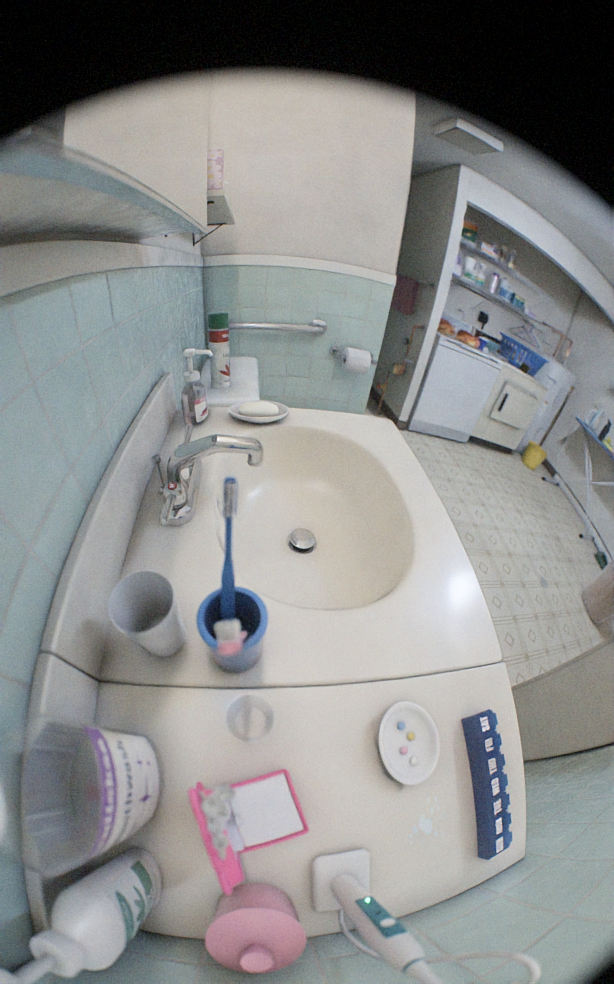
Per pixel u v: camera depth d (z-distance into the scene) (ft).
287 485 2.145
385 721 0.900
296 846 0.721
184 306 1.919
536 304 3.702
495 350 5.055
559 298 2.936
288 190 1.272
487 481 6.270
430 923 0.434
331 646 1.093
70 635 0.808
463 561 1.334
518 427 6.210
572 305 2.811
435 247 2.799
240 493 1.979
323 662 1.061
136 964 0.307
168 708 0.955
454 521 5.294
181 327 1.964
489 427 6.608
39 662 0.685
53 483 0.764
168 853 0.687
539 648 3.834
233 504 0.671
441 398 6.021
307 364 3.578
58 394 0.689
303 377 3.770
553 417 5.985
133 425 1.309
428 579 1.265
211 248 2.026
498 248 2.474
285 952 0.369
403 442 1.893
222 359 2.208
